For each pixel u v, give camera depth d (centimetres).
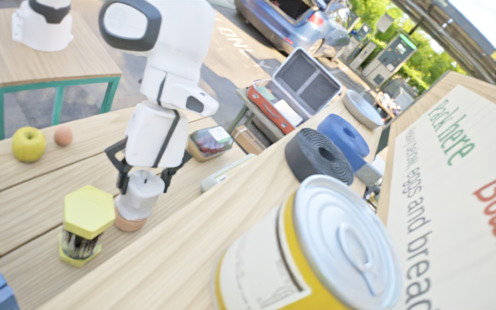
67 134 55.3
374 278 11.1
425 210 20.4
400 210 24.0
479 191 16.3
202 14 38.3
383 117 699.4
